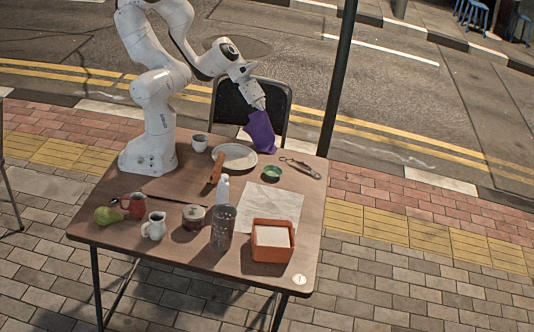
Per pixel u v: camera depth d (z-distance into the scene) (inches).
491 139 144.12
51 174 123.82
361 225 110.65
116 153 130.58
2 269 99.40
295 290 57.57
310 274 59.43
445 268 99.51
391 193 119.91
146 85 64.37
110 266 100.79
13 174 123.50
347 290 95.67
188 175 74.22
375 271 99.43
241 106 96.36
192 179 73.50
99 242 63.53
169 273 99.64
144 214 66.60
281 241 60.92
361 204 116.48
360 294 94.81
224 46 72.35
